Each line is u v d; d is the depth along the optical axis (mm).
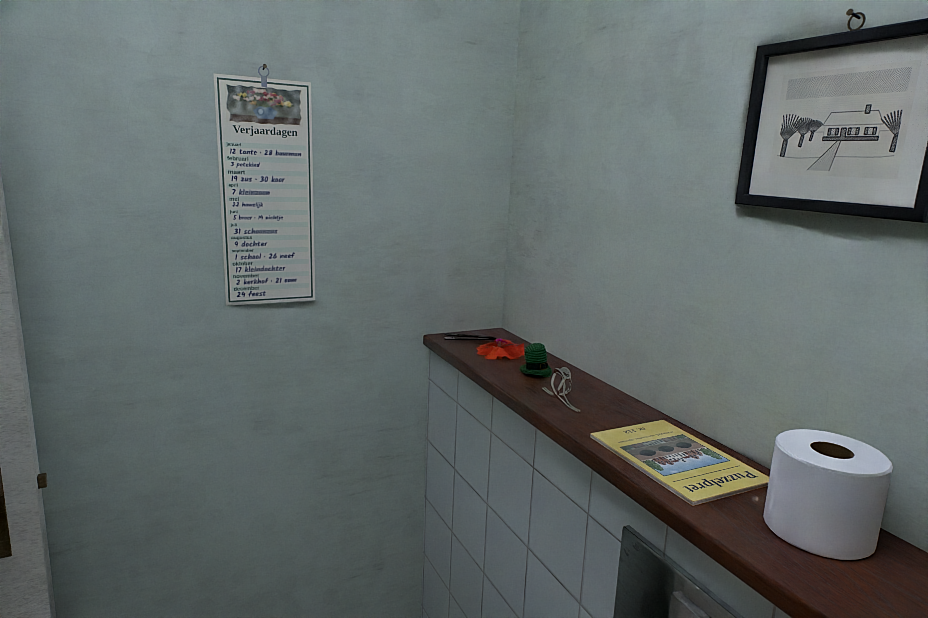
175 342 1194
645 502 784
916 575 646
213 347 1227
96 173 1079
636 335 1082
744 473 827
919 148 664
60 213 1069
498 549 1185
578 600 957
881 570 651
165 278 1162
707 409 952
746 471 833
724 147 892
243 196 1183
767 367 853
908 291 689
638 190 1054
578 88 1182
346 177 1265
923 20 645
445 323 1439
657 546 792
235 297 1216
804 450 689
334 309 1316
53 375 1119
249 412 1287
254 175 1183
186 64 1100
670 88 976
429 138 1322
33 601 1007
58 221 1071
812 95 764
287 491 1363
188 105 1115
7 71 998
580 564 946
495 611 1213
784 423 835
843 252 749
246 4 1120
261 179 1190
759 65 815
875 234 715
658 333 1034
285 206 1220
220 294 1210
